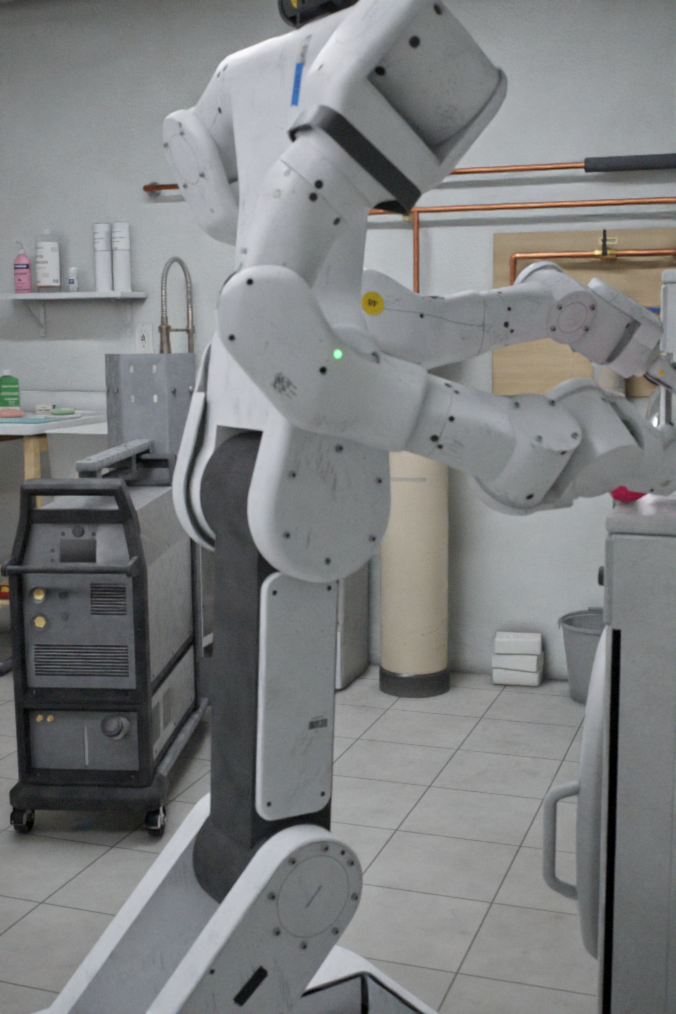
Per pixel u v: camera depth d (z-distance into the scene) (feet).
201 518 4.491
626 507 5.243
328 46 3.611
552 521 13.757
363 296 4.894
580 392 3.999
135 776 9.655
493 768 11.194
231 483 4.246
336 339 3.572
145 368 11.574
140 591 9.386
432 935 8.125
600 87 12.941
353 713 12.830
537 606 13.949
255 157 4.278
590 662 12.868
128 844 9.614
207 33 14.313
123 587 9.542
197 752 11.696
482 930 8.185
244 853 4.341
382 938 8.093
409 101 3.569
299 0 4.265
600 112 12.977
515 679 13.728
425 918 8.362
